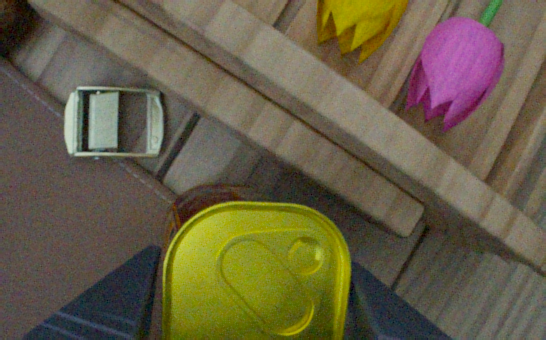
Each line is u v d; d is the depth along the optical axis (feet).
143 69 0.540
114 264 0.683
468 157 0.788
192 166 0.713
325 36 0.696
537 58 0.809
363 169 0.606
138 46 0.531
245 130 0.570
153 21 0.538
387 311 0.424
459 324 0.847
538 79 0.822
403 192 0.627
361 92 0.523
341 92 0.515
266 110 0.571
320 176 0.594
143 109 0.690
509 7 0.787
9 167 0.638
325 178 0.595
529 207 0.692
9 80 0.628
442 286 0.831
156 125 0.678
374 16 0.615
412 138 0.539
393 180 0.620
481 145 0.793
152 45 0.535
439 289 0.830
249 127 0.568
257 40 0.490
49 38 0.650
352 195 0.605
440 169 0.551
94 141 0.634
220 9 0.479
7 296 0.649
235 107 0.563
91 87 0.632
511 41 0.793
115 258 0.682
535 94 0.809
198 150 0.713
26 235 0.650
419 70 0.740
